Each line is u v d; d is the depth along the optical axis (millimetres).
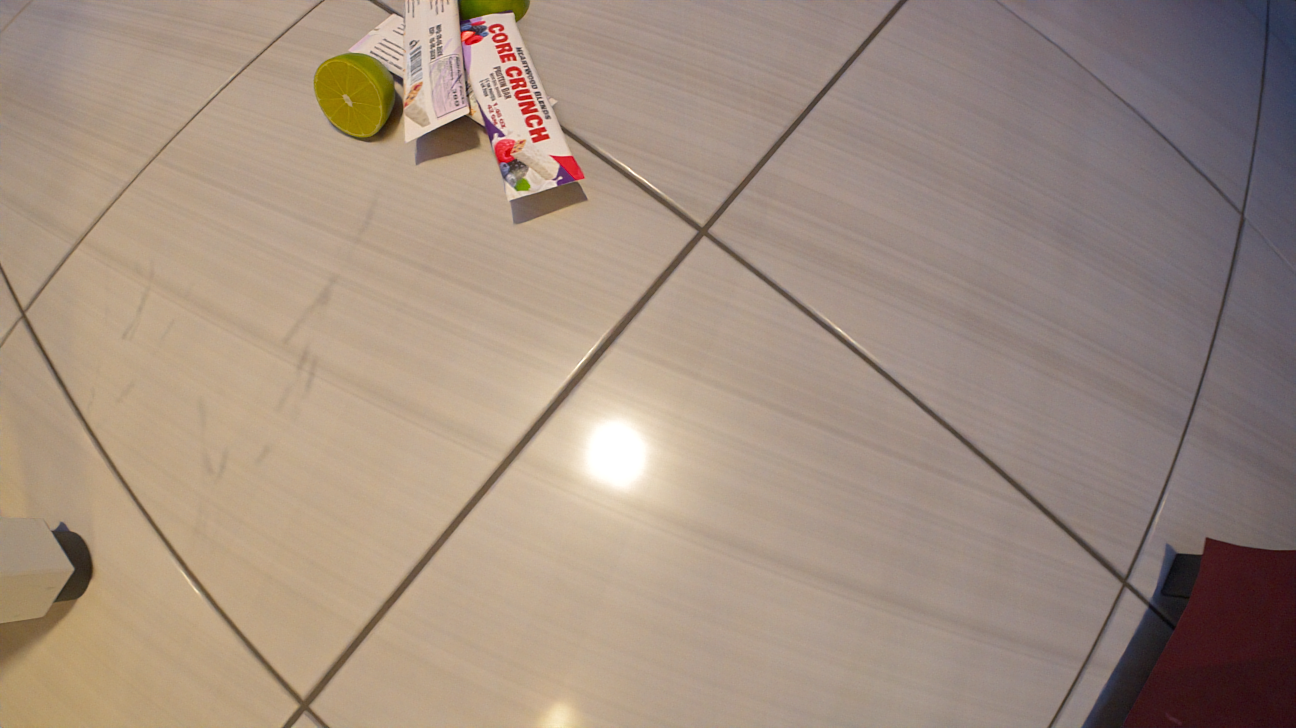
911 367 310
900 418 302
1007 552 284
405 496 282
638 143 340
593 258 319
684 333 310
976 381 309
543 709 257
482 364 301
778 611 274
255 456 283
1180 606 276
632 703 260
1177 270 337
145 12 366
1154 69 390
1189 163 365
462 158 333
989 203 341
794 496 289
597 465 290
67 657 243
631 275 317
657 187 332
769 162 340
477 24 332
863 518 287
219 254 312
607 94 349
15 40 361
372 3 366
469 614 268
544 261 318
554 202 327
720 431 297
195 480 277
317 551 272
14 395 281
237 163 329
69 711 235
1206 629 221
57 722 232
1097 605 276
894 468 295
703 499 287
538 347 305
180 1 368
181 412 286
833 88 357
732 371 305
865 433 299
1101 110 371
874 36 376
